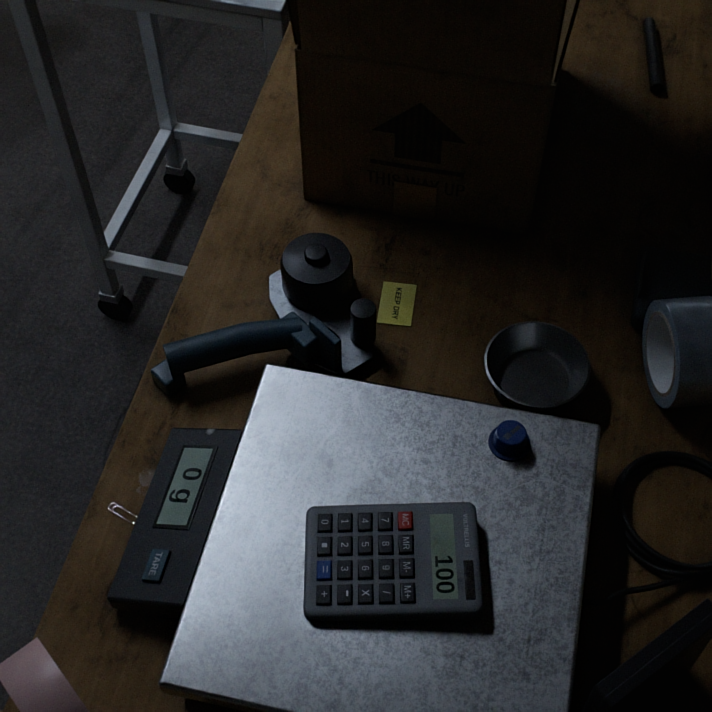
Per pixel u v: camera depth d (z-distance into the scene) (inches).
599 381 41.89
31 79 106.29
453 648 33.09
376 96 41.86
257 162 49.12
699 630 30.99
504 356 41.86
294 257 42.66
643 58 53.34
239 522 35.66
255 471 36.80
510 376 41.41
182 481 37.60
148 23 81.40
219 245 46.14
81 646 35.68
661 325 41.13
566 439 37.50
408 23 38.52
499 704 32.07
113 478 39.43
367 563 34.01
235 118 102.83
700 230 46.55
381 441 37.49
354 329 41.40
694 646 31.53
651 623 36.08
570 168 48.81
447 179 44.67
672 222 46.83
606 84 52.20
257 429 37.80
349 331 42.67
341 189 46.60
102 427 82.34
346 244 46.15
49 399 83.88
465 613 33.02
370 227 46.73
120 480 39.38
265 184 48.29
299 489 36.38
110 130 101.91
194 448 38.39
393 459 37.06
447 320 43.69
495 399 41.42
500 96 40.49
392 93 41.55
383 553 34.23
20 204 96.25
